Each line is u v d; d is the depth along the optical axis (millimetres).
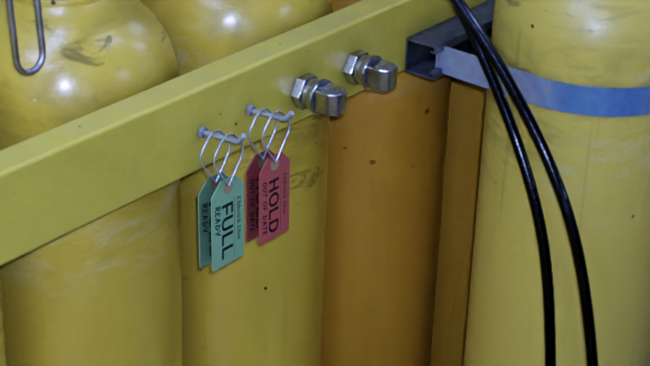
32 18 1505
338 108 1625
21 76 1489
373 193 1978
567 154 1731
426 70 1807
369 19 1720
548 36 1688
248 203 1611
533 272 1809
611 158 1727
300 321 1878
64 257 1561
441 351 2318
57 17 1505
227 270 1798
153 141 1492
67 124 1437
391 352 2098
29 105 1491
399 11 1763
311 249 1850
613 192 1746
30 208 1386
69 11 1512
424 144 1982
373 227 2000
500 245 1831
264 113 1580
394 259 2032
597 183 1740
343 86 1719
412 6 1781
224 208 1553
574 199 1752
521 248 1807
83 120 1446
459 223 2221
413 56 1810
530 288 1820
